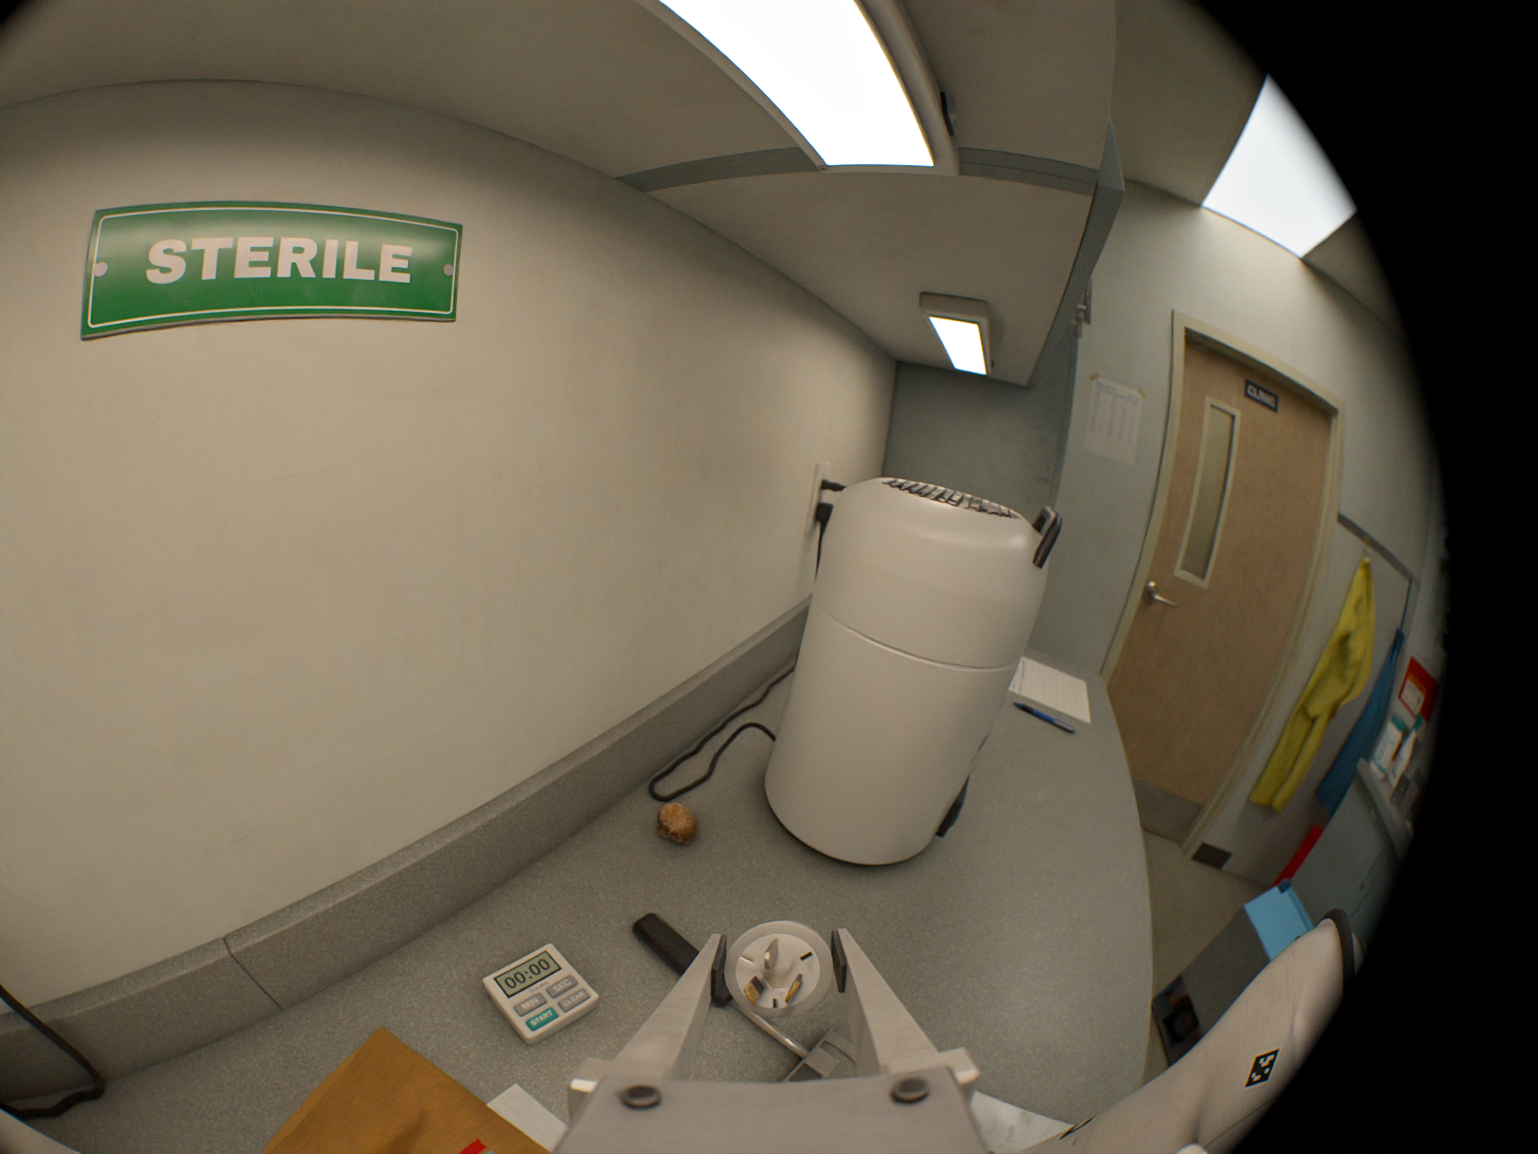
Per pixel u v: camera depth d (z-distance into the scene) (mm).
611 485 406
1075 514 1369
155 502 170
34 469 117
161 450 165
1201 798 1068
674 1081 59
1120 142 582
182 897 207
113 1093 108
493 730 387
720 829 511
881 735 394
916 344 759
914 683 367
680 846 487
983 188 186
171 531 180
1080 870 384
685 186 300
